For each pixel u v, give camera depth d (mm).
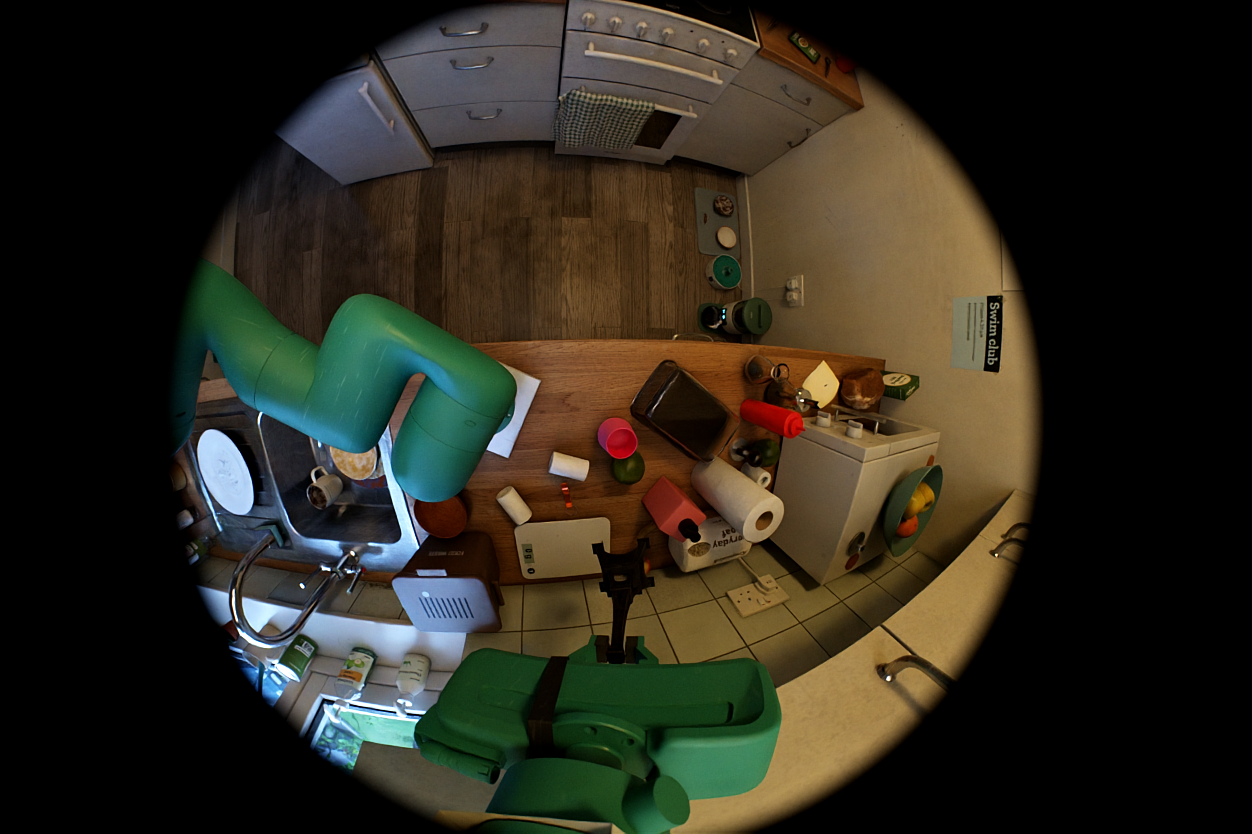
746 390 668
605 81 663
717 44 459
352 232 1064
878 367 758
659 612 597
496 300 1327
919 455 521
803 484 632
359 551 579
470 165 1111
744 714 97
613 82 668
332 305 1136
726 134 923
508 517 633
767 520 503
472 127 857
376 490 719
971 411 474
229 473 446
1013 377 350
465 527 619
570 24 421
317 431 197
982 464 440
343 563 527
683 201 1356
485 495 610
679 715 108
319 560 560
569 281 1370
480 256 1256
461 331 1329
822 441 574
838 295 922
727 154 1076
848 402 700
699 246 1429
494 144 1073
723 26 399
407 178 1056
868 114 519
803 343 1158
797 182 962
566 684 136
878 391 672
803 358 682
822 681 162
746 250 1430
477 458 293
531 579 686
